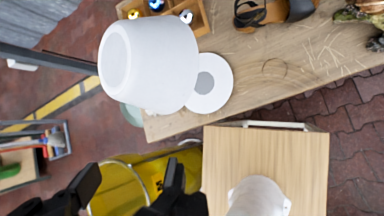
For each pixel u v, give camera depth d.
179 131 0.684
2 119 2.922
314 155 0.562
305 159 0.571
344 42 0.500
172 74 0.336
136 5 0.776
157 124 0.722
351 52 0.492
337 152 1.196
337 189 1.180
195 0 0.663
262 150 0.622
